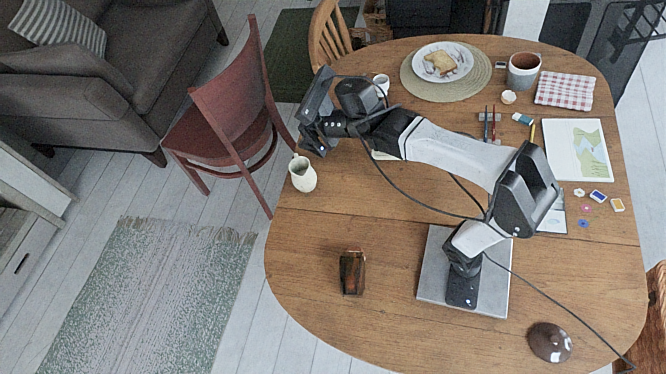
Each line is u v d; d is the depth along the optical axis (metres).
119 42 2.381
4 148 1.930
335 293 1.007
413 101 1.301
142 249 2.086
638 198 1.750
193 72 2.535
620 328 0.850
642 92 2.040
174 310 1.867
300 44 2.759
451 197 1.089
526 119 1.166
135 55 2.254
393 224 1.078
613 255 0.930
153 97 2.163
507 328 0.891
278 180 2.172
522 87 1.223
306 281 1.038
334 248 1.073
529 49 1.331
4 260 1.979
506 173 0.570
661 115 1.948
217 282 1.903
